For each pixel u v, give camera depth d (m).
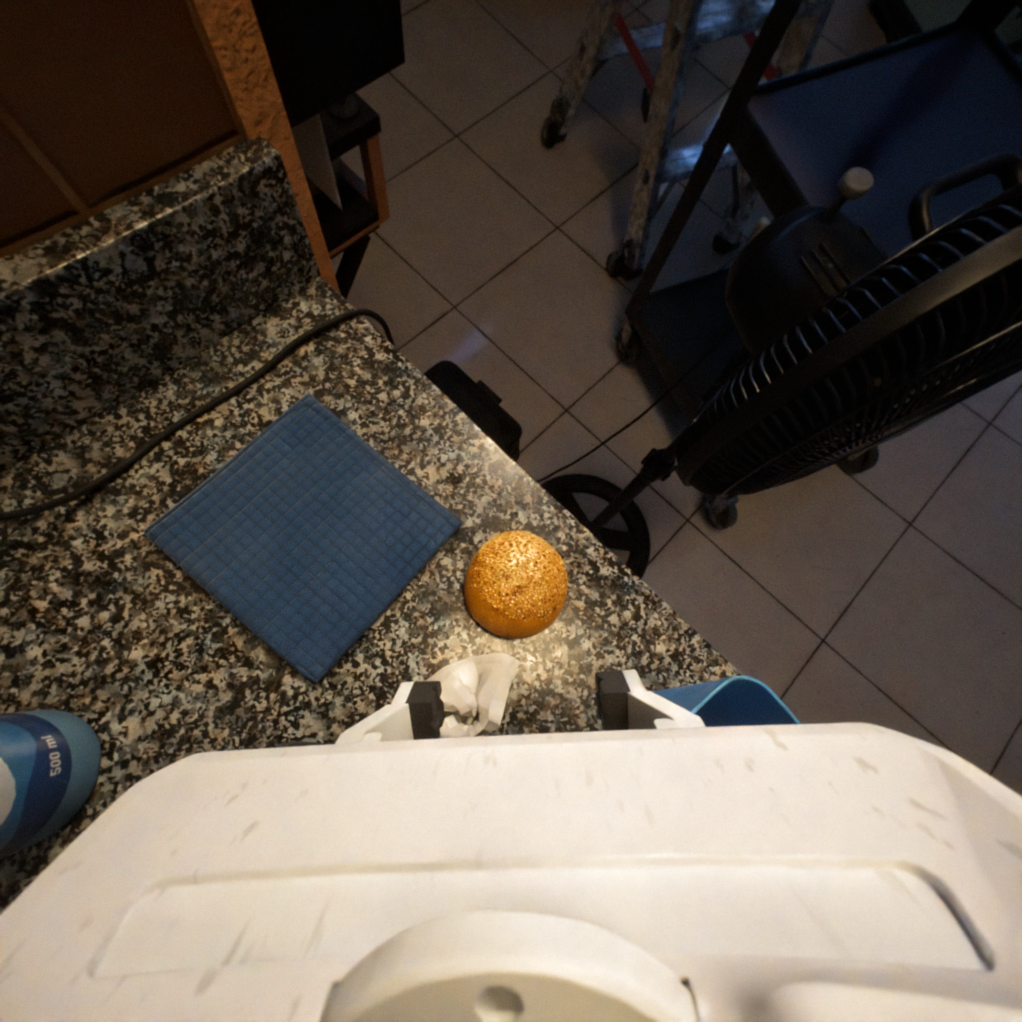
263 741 0.290
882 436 0.445
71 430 0.326
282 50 0.300
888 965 0.069
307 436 0.336
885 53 0.975
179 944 0.082
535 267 1.605
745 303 0.506
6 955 0.082
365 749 0.122
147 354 0.325
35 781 0.235
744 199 1.545
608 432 1.467
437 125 1.718
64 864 0.098
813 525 1.458
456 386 1.104
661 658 0.331
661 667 0.329
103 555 0.308
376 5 0.322
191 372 0.349
